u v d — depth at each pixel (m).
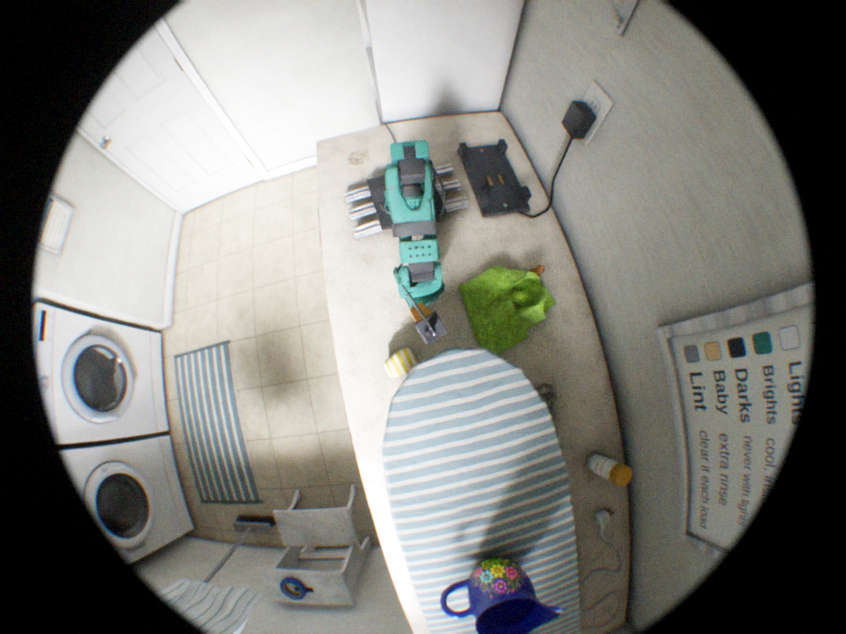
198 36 0.598
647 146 0.291
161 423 1.214
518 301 0.521
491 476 0.364
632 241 0.388
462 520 0.347
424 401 0.392
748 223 0.172
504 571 0.270
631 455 0.451
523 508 0.350
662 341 0.340
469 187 0.607
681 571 0.234
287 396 1.353
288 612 0.616
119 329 1.047
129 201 1.092
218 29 0.620
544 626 0.279
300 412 1.334
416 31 0.428
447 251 0.568
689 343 0.293
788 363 0.130
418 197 0.452
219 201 1.664
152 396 1.205
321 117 1.346
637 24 0.188
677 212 0.280
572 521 0.340
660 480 0.356
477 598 0.242
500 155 0.618
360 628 0.564
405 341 0.525
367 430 0.485
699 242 0.255
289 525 0.968
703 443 0.259
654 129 0.266
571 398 0.495
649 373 0.396
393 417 0.387
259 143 1.369
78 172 0.641
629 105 0.289
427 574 0.323
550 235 0.578
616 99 0.308
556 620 0.282
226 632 0.247
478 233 0.578
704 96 0.164
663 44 0.174
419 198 0.451
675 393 0.317
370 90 1.253
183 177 1.343
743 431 0.189
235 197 1.665
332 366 1.393
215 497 1.185
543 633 0.273
